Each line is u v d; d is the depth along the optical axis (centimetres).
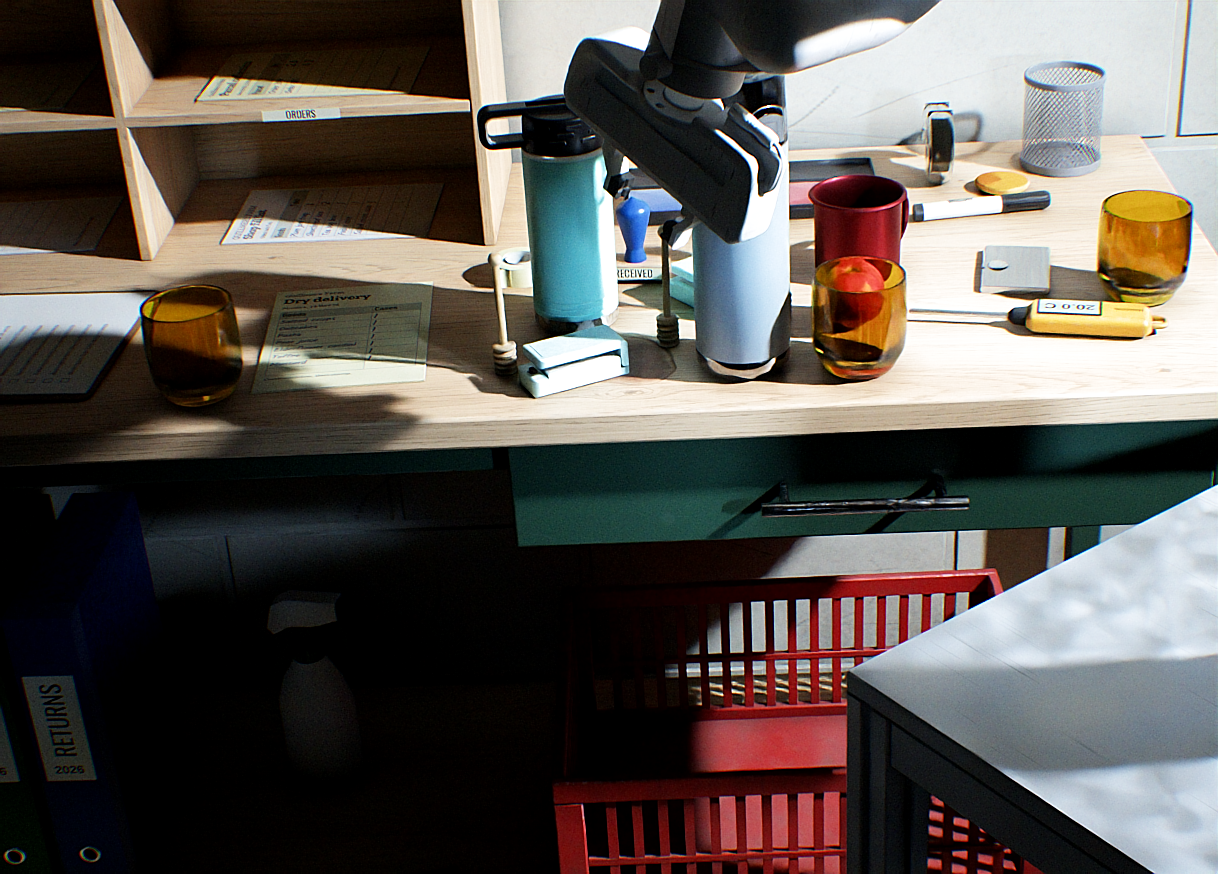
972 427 155.8
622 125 144.5
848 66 205.0
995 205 187.2
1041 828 110.8
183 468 163.4
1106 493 160.5
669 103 140.4
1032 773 111.8
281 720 234.7
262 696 239.4
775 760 221.0
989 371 158.4
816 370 160.4
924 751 118.0
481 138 162.0
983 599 219.8
